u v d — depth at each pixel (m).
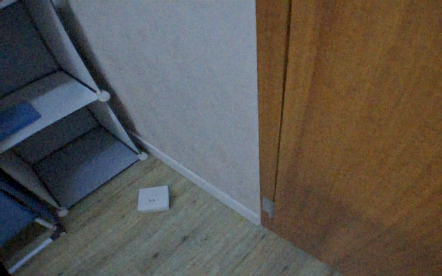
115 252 0.716
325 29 0.225
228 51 0.327
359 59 0.224
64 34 0.586
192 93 0.467
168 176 0.934
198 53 0.370
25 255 0.687
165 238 0.752
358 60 0.226
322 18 0.219
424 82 0.200
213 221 0.793
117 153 1.007
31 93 0.770
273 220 0.675
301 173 0.421
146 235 0.760
